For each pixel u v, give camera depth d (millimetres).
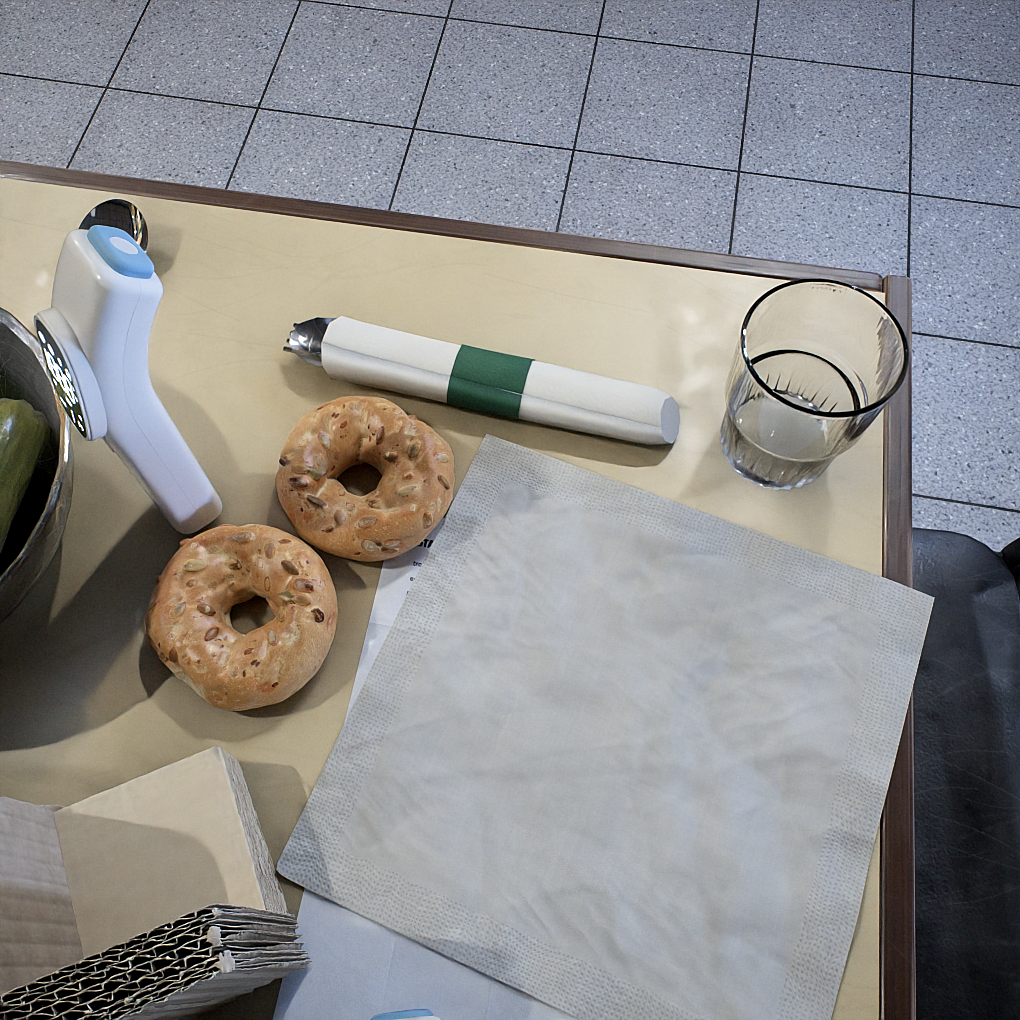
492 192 1553
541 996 394
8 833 351
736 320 534
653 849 417
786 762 432
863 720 439
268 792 430
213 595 446
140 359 364
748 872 413
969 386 1389
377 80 1662
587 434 505
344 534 456
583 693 446
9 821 355
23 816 368
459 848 418
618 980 396
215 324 537
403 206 1544
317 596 441
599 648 455
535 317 537
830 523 482
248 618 465
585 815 423
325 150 1596
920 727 714
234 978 321
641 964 398
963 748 708
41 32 1721
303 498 463
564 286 545
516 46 1692
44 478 479
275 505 490
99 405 369
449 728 440
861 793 426
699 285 544
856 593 465
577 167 1573
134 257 340
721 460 497
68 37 1715
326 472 475
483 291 545
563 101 1635
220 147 1602
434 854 417
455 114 1626
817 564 471
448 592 468
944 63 1660
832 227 1514
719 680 448
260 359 527
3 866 337
